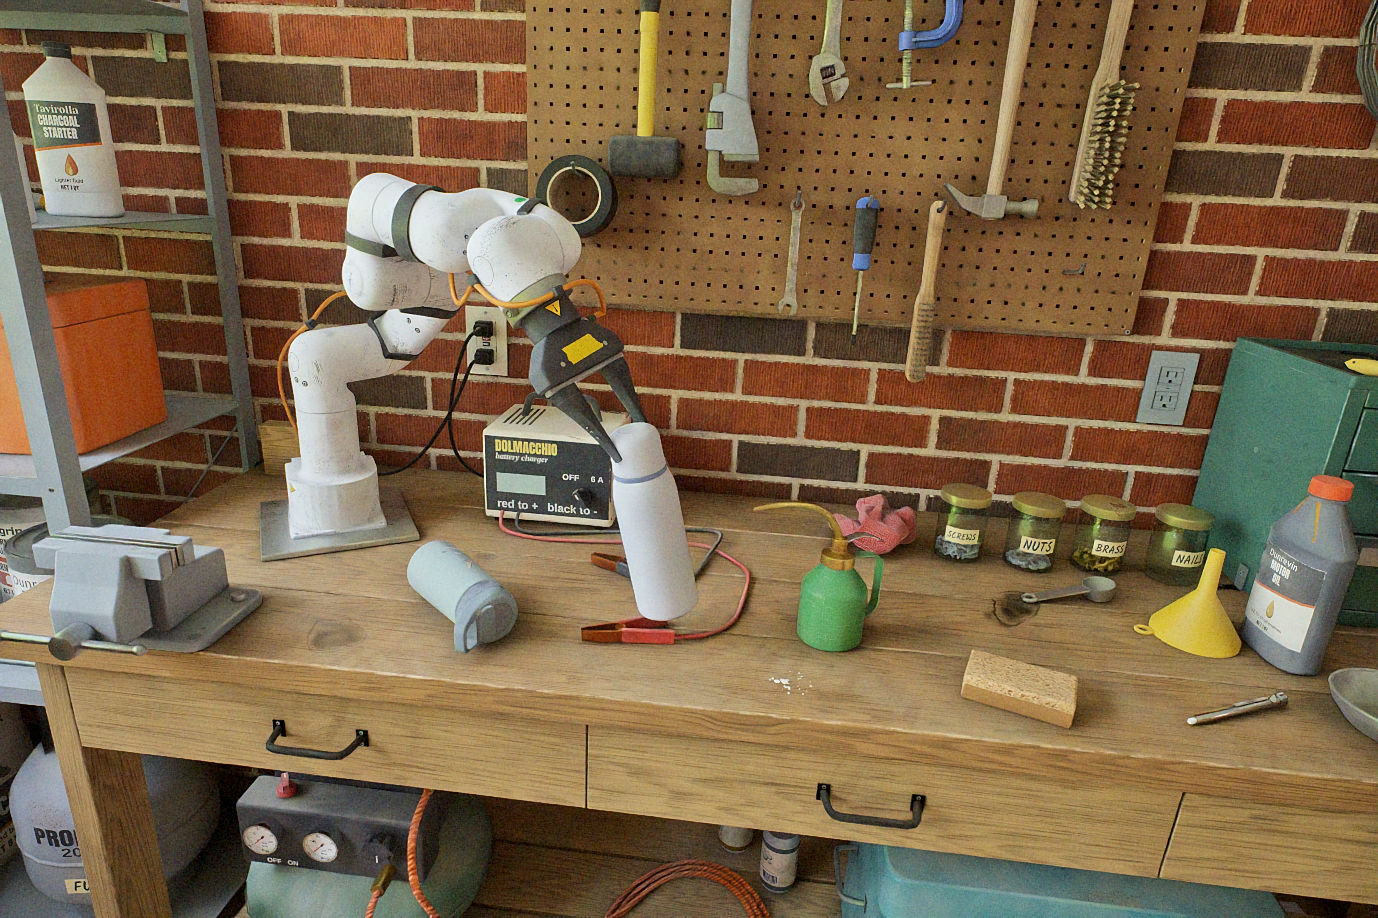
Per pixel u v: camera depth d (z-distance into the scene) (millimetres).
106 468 1564
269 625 962
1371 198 1178
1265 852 853
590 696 863
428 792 1089
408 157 1318
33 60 1334
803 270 1280
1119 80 1149
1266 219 1202
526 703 874
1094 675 943
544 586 1084
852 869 1349
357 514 1194
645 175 1206
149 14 1277
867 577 1153
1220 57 1145
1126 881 1071
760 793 902
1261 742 840
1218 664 978
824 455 1393
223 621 939
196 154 1353
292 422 1300
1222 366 1275
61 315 1124
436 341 1407
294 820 1185
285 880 1227
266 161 1343
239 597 980
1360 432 1004
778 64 1192
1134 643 1015
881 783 880
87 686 963
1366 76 1102
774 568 1166
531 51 1225
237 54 1297
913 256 1255
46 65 1157
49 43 1148
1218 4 1125
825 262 1273
